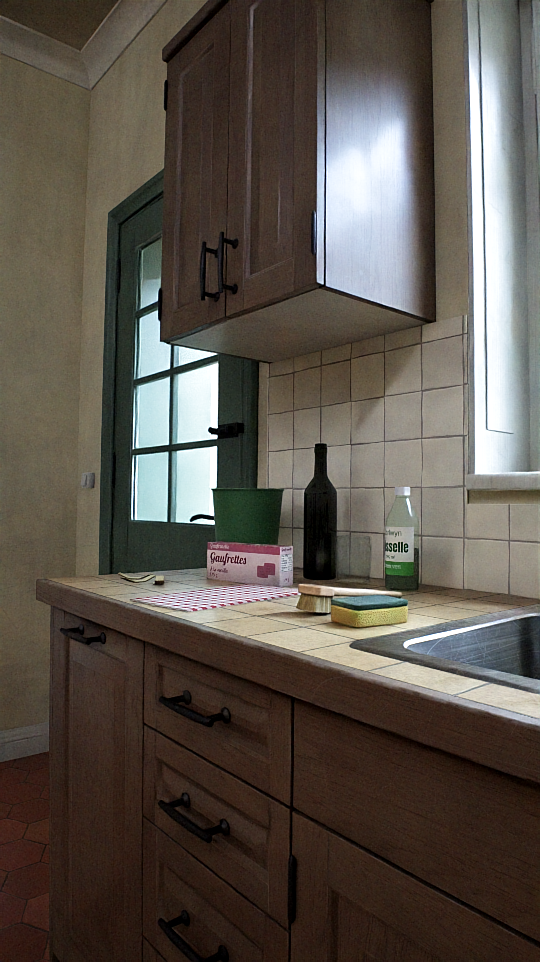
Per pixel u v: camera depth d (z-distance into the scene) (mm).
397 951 601
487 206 1273
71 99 2746
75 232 2751
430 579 1287
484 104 1281
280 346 1529
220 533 1459
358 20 1172
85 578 1337
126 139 2490
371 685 592
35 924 1508
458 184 1272
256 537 1434
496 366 1276
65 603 1177
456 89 1280
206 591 1145
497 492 1186
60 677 1270
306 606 930
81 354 2752
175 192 1471
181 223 1458
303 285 1109
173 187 1479
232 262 1280
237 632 807
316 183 1091
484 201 1269
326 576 1430
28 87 2621
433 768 572
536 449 1355
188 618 899
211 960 795
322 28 1110
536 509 1116
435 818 568
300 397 1616
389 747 613
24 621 2574
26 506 2592
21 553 2574
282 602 1053
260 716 778
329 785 674
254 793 774
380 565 1392
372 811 626
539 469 1349
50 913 1291
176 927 919
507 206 1326
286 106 1169
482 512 1200
